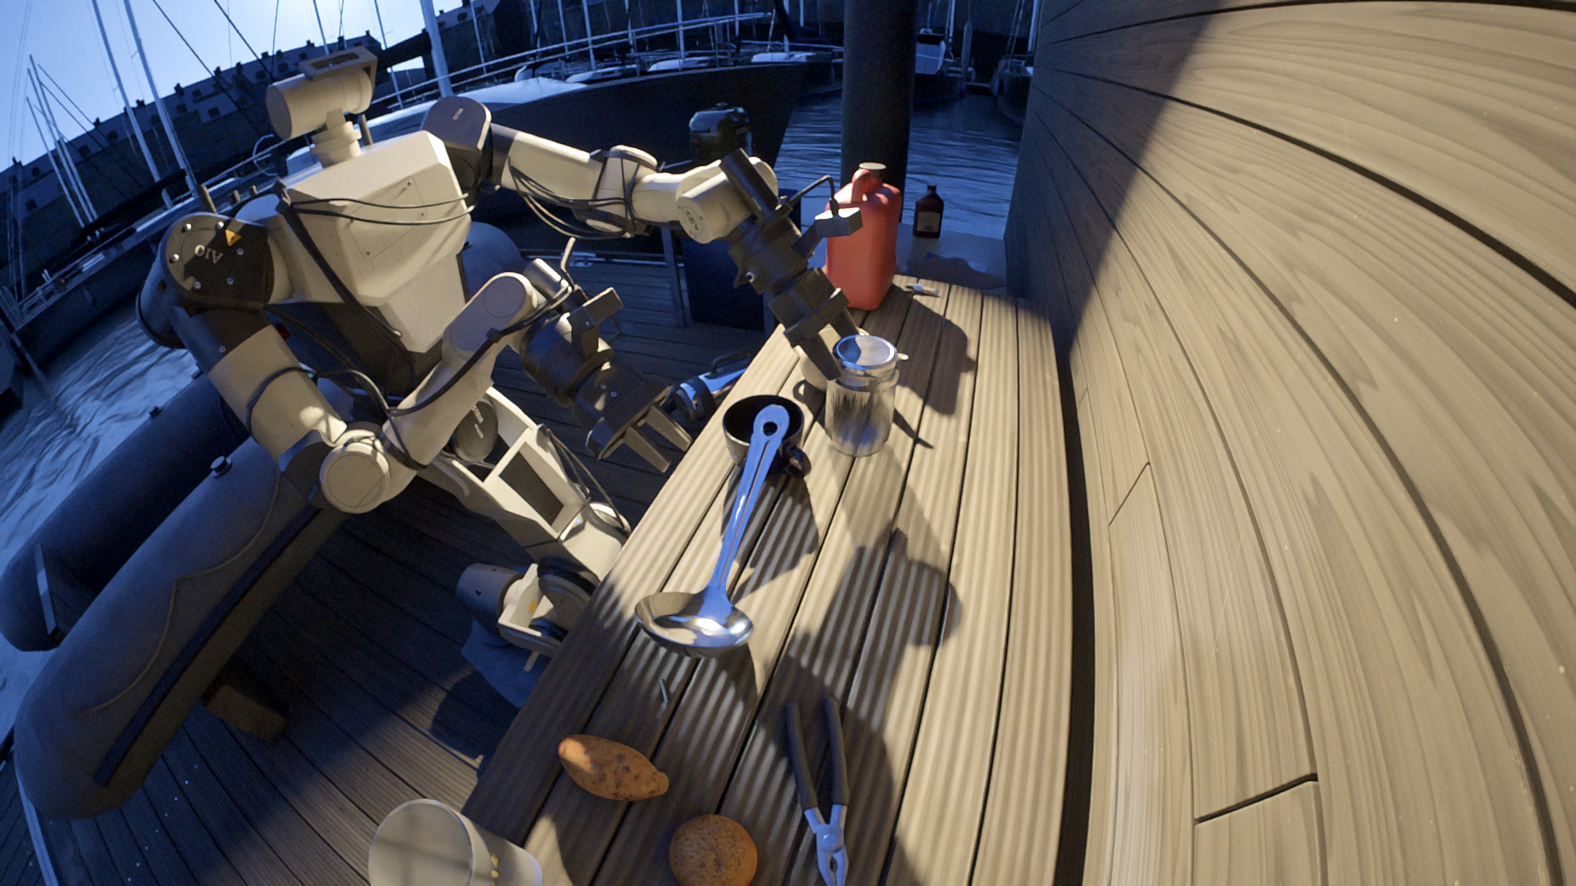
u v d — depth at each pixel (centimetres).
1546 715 6.7
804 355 81.7
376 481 45.6
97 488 94.7
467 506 74.8
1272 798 20.8
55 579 68.6
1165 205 56.3
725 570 57.5
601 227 72.1
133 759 59.1
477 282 170.4
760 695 49.4
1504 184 9.6
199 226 27.9
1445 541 14.6
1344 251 22.8
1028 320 103.2
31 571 68.8
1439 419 15.1
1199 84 44.1
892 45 213.9
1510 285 10.3
